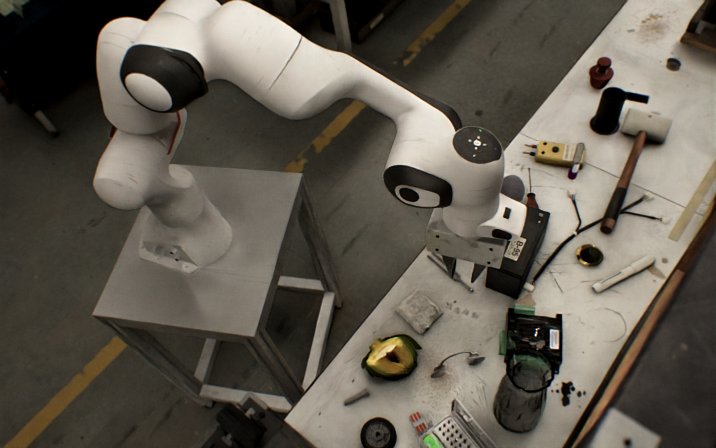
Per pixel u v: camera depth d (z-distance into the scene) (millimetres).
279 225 1378
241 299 1281
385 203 2261
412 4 2908
